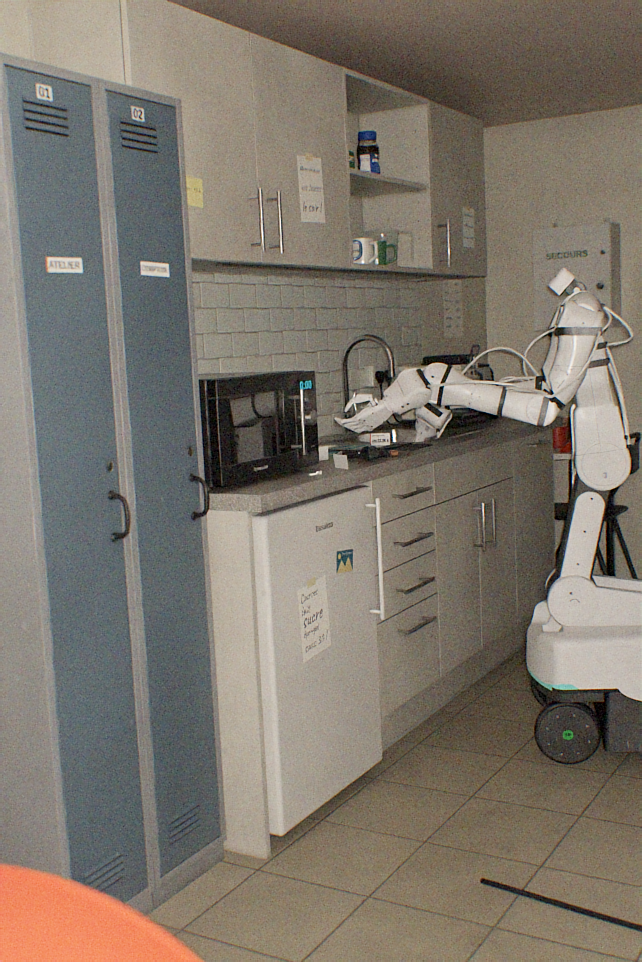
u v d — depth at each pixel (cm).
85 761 226.1
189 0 306.8
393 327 447.3
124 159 232.2
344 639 296.9
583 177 501.0
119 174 230.9
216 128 288.5
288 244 320.0
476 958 222.9
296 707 276.3
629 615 324.4
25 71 207.6
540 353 522.1
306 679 280.2
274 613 266.6
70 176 218.5
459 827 282.2
